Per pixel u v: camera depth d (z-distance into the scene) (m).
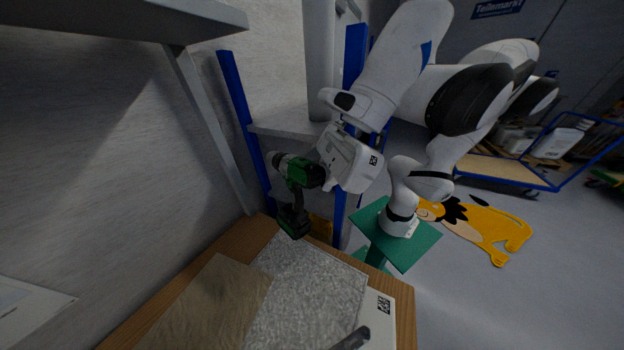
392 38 0.189
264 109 0.746
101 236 0.373
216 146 0.509
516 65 0.227
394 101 0.214
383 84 0.203
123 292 0.436
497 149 2.804
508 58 0.254
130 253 0.429
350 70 0.324
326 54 0.471
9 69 0.244
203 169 0.554
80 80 0.300
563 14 3.124
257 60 0.646
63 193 0.313
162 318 0.435
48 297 0.326
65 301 0.347
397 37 0.186
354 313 0.426
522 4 3.274
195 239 0.590
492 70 0.170
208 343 0.387
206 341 0.391
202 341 0.391
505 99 0.179
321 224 0.919
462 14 3.710
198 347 0.382
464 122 0.195
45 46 0.264
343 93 0.201
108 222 0.378
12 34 0.240
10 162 0.261
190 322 0.425
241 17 0.256
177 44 0.354
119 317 0.441
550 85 0.332
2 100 0.245
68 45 0.282
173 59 0.368
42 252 0.308
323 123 0.576
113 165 0.364
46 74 0.270
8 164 0.260
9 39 0.239
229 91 0.539
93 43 0.303
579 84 3.463
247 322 0.418
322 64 0.483
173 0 0.182
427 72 0.224
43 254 0.310
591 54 3.208
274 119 0.663
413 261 0.608
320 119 0.588
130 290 0.449
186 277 0.525
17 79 0.251
